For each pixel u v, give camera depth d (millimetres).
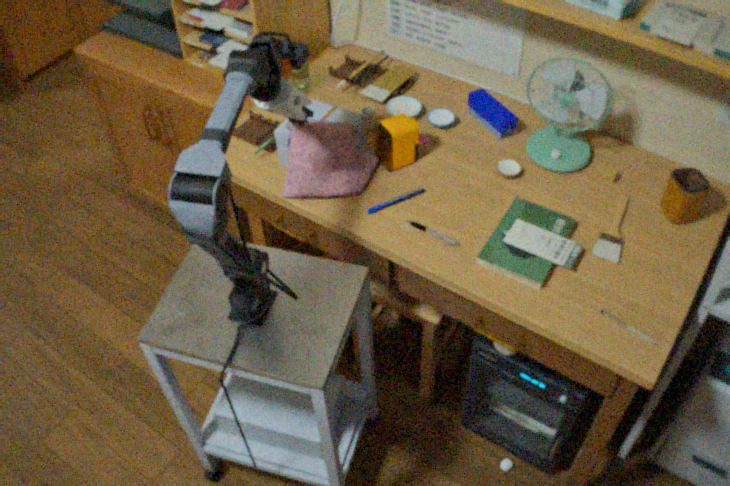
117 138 2412
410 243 1472
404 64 1937
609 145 1671
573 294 1362
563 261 1395
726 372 1501
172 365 2171
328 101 1828
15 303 2363
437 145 1688
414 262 1436
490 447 1943
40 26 3186
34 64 3248
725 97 1430
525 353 1425
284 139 1588
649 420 1970
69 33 3352
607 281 1381
